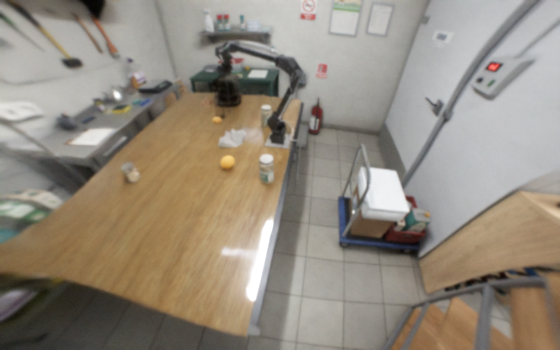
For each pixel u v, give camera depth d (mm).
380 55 2133
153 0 1976
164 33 2267
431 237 1431
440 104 1369
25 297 1072
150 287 691
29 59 1187
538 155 779
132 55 1881
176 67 2632
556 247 723
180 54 2481
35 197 1025
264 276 762
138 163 1209
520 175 823
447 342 806
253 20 1938
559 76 780
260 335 1188
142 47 1986
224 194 1051
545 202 778
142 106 1625
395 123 2268
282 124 1336
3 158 1148
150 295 669
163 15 2108
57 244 784
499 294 1239
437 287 1250
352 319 1261
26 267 718
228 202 1015
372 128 2890
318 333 1201
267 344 1148
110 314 1196
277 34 2173
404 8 1727
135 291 672
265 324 1241
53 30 1267
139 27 1879
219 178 1133
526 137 822
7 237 970
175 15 2100
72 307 1219
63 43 1309
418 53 1729
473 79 1127
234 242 860
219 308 663
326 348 1132
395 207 1241
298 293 1403
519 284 681
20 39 1163
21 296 1059
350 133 2956
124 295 657
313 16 1959
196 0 1961
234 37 2256
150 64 2179
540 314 600
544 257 744
